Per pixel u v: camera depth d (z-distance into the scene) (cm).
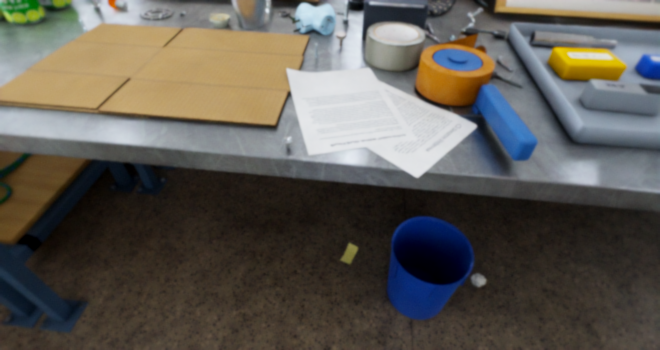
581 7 78.5
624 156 45.5
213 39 67.3
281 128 48.3
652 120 51.1
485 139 47.4
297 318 114.2
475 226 143.2
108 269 125.5
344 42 69.3
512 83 57.3
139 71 57.6
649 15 76.6
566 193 42.7
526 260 132.0
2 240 107.9
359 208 148.9
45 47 64.9
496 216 147.3
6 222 112.5
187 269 126.2
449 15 81.5
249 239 136.2
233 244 134.4
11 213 115.2
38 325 110.8
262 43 66.4
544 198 43.7
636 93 50.1
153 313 114.3
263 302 117.8
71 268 125.5
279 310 116.0
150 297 118.3
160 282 122.3
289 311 115.8
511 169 43.2
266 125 47.9
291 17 77.0
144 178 149.5
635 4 77.5
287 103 52.9
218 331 110.6
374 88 56.4
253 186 157.0
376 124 49.2
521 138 40.5
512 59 65.4
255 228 140.1
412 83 58.1
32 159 134.4
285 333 110.6
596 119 51.0
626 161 44.7
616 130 45.0
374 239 137.5
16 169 130.2
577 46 67.4
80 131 46.8
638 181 42.1
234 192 154.1
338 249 133.8
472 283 123.5
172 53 62.6
